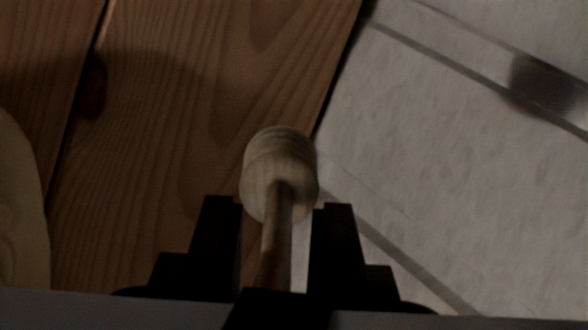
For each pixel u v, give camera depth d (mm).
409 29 374
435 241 348
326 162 409
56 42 308
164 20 330
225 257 126
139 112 343
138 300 78
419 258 354
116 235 364
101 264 366
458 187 333
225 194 388
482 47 339
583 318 279
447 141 340
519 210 308
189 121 359
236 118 372
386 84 372
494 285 321
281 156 207
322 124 404
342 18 379
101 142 339
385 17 387
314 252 138
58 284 358
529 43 311
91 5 309
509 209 311
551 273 293
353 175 383
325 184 408
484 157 324
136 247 373
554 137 298
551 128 300
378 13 391
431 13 362
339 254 127
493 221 317
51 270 353
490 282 323
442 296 335
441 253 345
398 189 359
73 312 74
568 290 286
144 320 74
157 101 346
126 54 328
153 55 335
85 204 348
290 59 374
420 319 78
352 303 118
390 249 364
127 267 375
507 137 316
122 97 335
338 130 394
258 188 209
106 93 331
